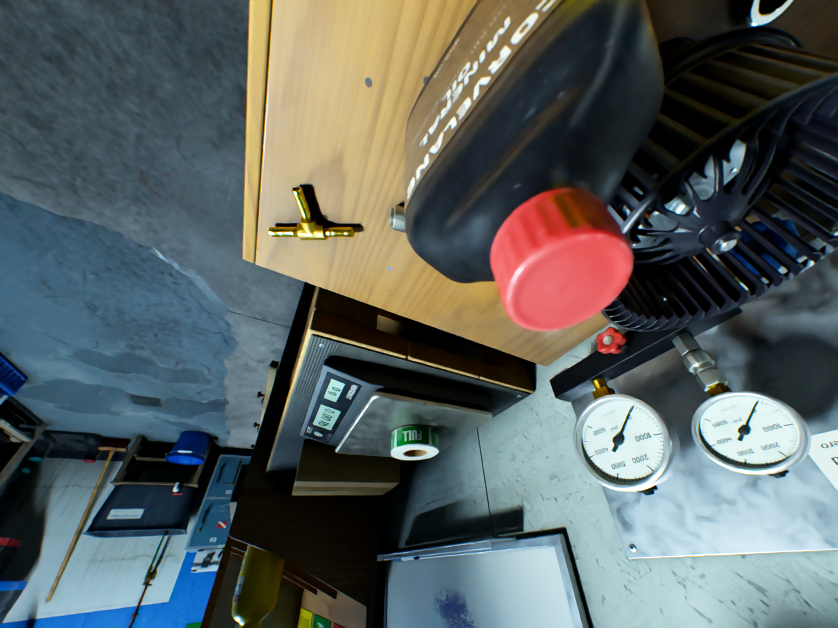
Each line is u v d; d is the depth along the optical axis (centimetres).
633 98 9.0
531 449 53.3
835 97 11.2
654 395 37.2
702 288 22.1
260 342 172.0
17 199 99.4
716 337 33.1
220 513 274.3
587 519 41.4
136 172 96.0
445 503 73.1
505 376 52.7
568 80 8.6
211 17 70.8
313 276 33.1
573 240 7.1
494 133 10.1
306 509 90.9
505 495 56.2
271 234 27.4
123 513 234.2
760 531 26.9
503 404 57.9
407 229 14.1
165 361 178.7
